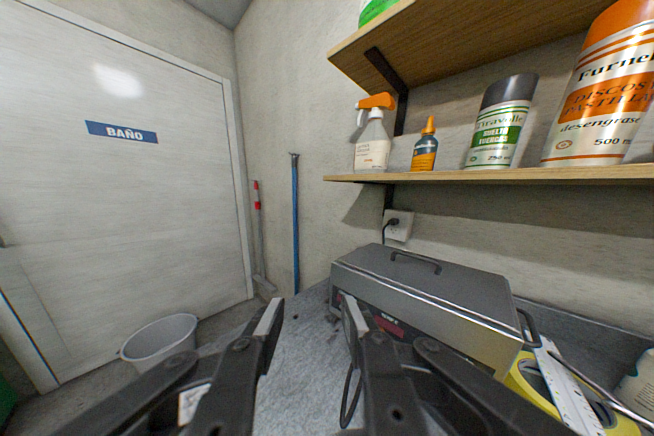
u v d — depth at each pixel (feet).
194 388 0.171
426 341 0.213
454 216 1.399
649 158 0.829
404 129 1.526
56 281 2.332
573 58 0.913
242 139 3.646
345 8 1.674
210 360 0.200
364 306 0.330
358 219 2.044
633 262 0.908
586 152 0.664
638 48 0.563
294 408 0.723
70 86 2.091
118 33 2.248
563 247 1.055
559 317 1.077
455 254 1.445
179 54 2.710
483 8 0.779
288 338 1.054
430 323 0.769
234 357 0.190
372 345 0.210
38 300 2.265
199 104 2.993
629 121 0.605
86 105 2.199
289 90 2.419
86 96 2.185
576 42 0.899
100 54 2.192
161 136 2.745
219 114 3.234
